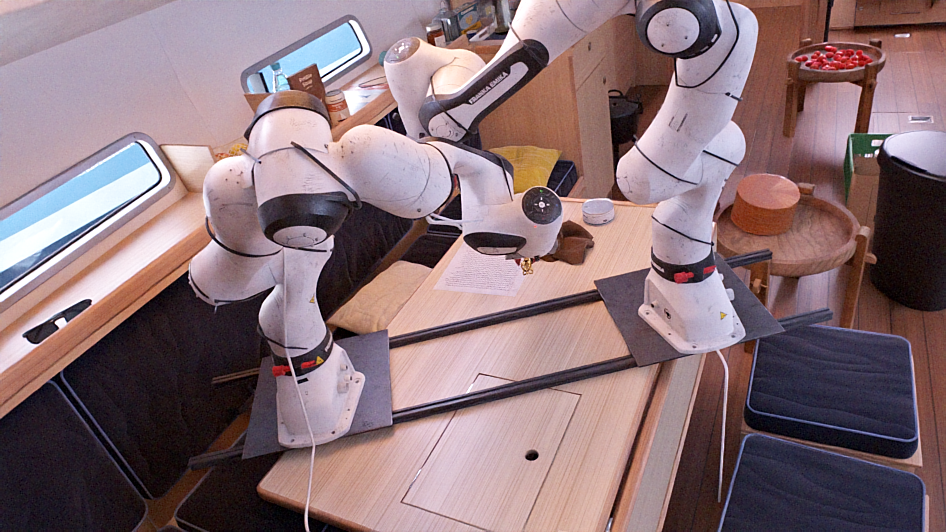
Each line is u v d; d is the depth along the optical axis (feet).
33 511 4.063
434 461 3.765
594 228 5.530
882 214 7.214
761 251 4.735
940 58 12.922
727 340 3.978
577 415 3.856
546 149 8.705
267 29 7.118
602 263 5.088
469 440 3.848
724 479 6.003
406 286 6.438
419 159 2.918
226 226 2.942
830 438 4.671
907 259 7.074
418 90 3.684
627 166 3.620
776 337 5.440
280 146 2.683
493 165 3.692
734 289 4.407
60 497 4.235
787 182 7.181
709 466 6.148
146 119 5.810
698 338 3.995
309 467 3.899
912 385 4.790
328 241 3.757
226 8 6.600
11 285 4.751
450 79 3.511
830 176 10.003
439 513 3.466
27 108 4.906
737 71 3.089
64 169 5.151
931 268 6.921
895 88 12.152
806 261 6.449
